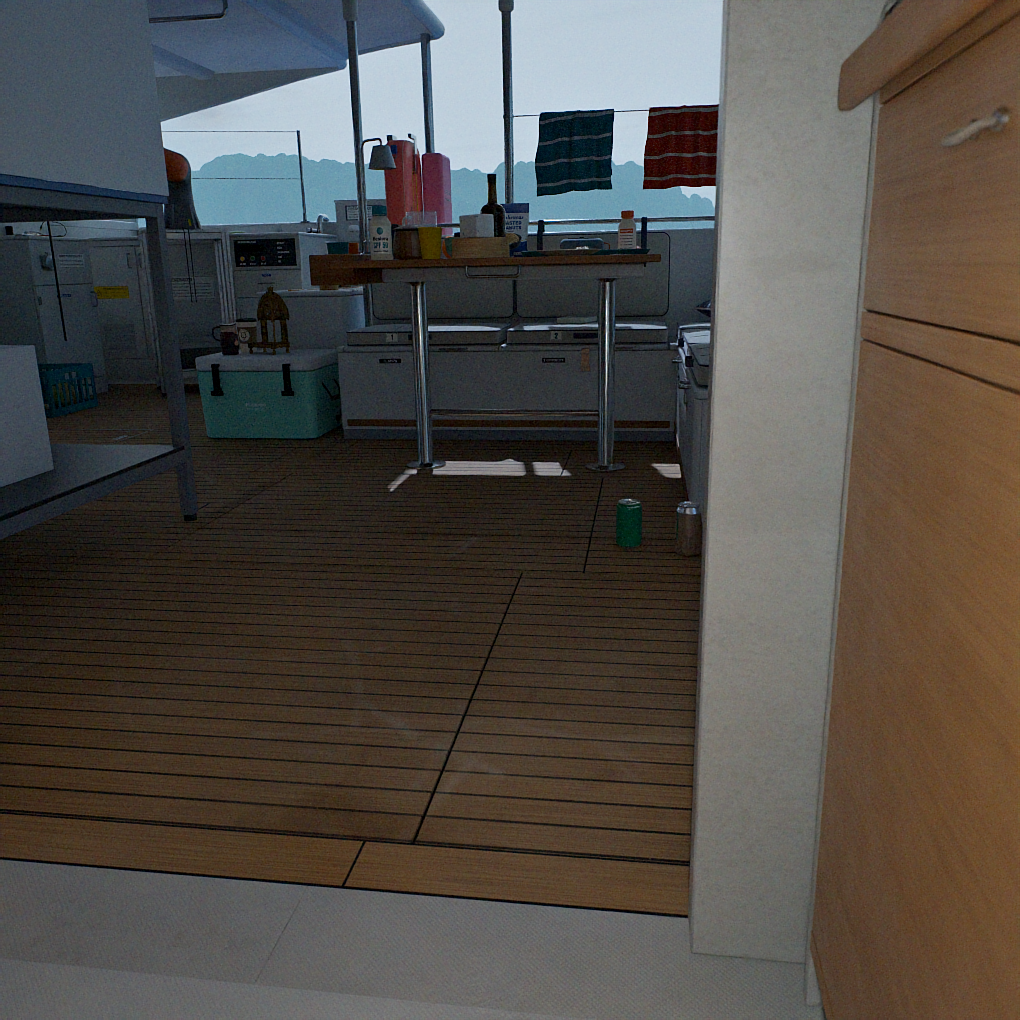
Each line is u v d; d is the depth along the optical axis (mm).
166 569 2221
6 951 975
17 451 2169
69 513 2763
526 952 958
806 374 777
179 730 1438
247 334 3986
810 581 825
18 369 2166
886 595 618
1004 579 418
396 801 1235
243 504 2826
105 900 1051
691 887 958
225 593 2047
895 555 598
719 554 831
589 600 1958
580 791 1249
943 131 517
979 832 443
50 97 1964
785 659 848
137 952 970
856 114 718
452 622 1852
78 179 2064
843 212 739
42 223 5110
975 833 448
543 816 1194
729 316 774
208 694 1559
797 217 745
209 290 5782
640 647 1713
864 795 667
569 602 1949
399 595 2012
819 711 857
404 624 1847
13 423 2153
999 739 420
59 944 984
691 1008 882
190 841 1156
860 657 688
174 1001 901
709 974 923
